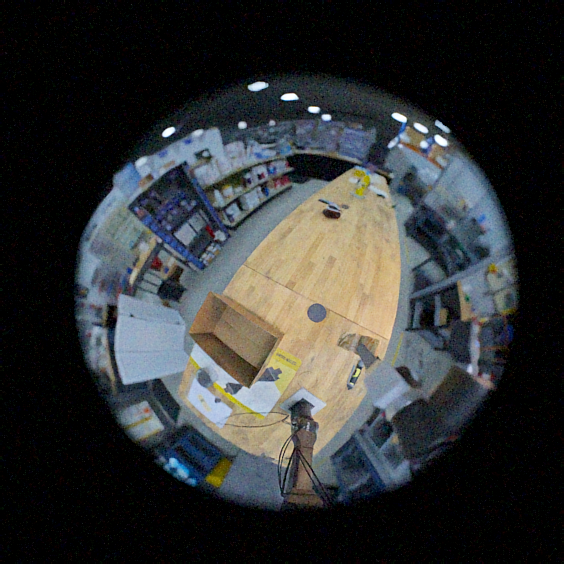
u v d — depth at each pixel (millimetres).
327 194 848
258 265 561
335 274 541
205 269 1490
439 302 744
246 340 429
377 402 72
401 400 59
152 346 579
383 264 569
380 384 89
